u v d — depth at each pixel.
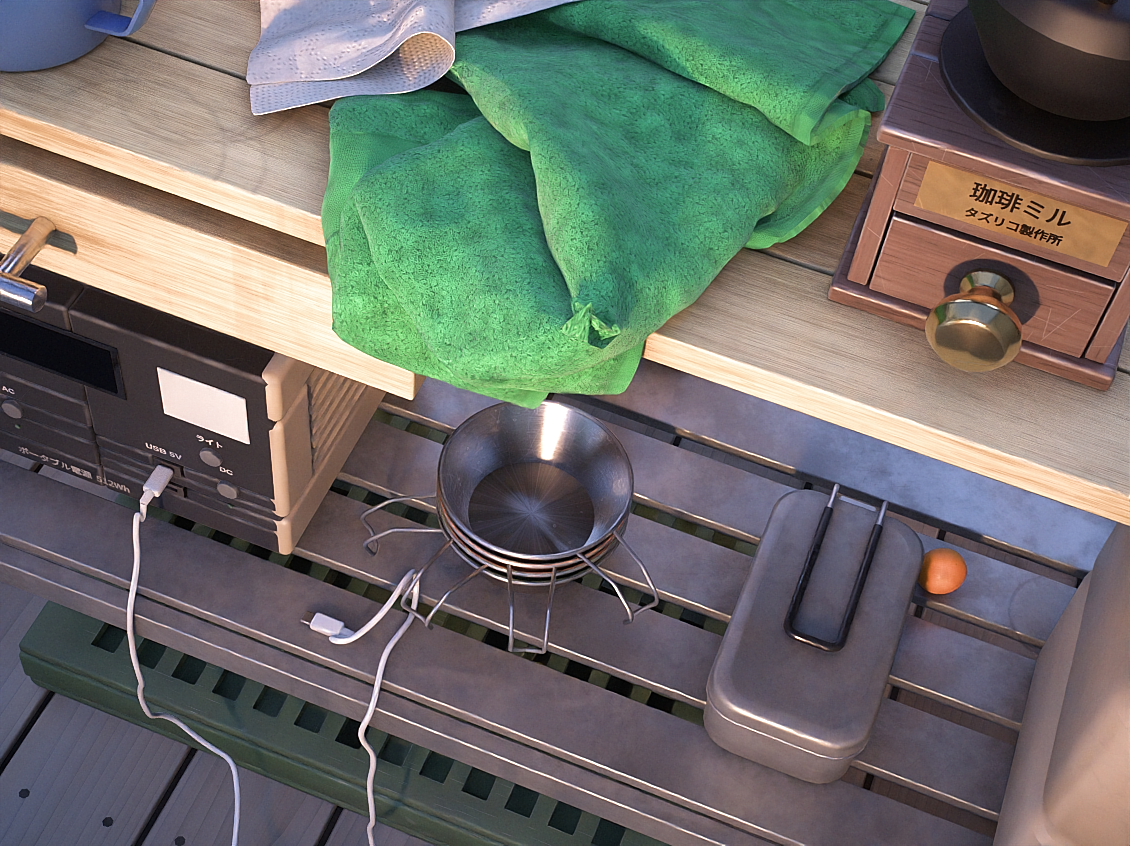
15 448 1.100
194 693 1.290
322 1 0.729
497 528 1.076
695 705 1.056
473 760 1.042
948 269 0.631
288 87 0.693
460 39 0.703
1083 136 0.589
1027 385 0.642
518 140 0.649
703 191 0.654
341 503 1.117
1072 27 0.546
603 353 0.607
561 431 1.097
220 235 0.704
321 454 1.070
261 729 1.277
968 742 1.048
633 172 0.650
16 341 1.001
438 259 0.624
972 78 0.603
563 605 1.084
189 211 0.711
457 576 1.090
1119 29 0.542
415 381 0.728
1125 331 0.652
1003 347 0.606
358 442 1.149
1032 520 1.156
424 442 1.153
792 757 1.002
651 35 0.688
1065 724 0.899
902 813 1.015
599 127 0.660
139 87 0.700
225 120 0.693
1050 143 0.586
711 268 0.639
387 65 0.702
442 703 1.035
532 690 1.045
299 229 0.673
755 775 1.022
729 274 0.664
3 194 0.734
